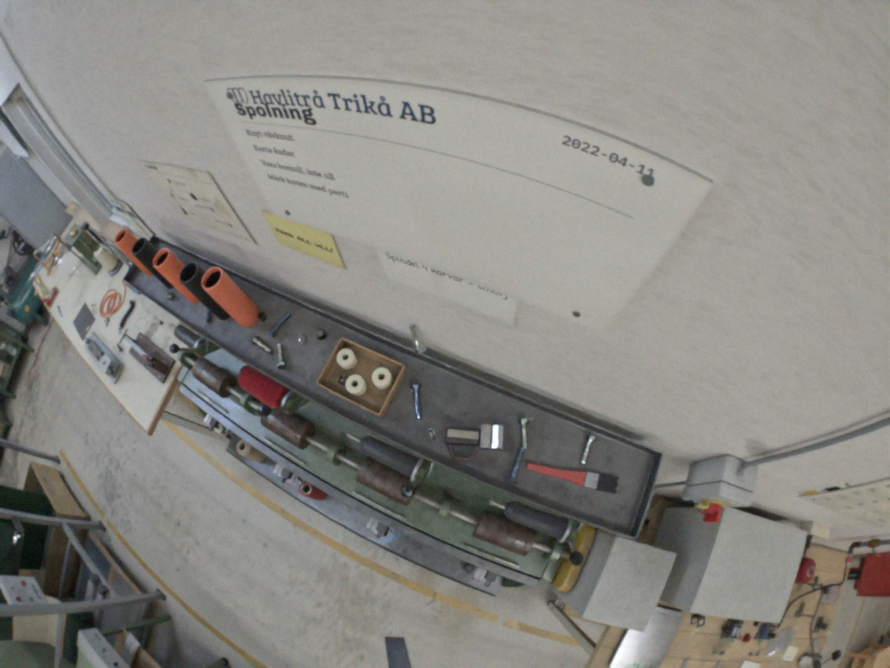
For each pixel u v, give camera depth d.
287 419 1.105
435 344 0.750
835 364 0.251
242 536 1.875
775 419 0.399
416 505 1.094
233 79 0.287
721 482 0.555
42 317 2.505
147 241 0.730
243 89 0.299
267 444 1.177
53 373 2.345
